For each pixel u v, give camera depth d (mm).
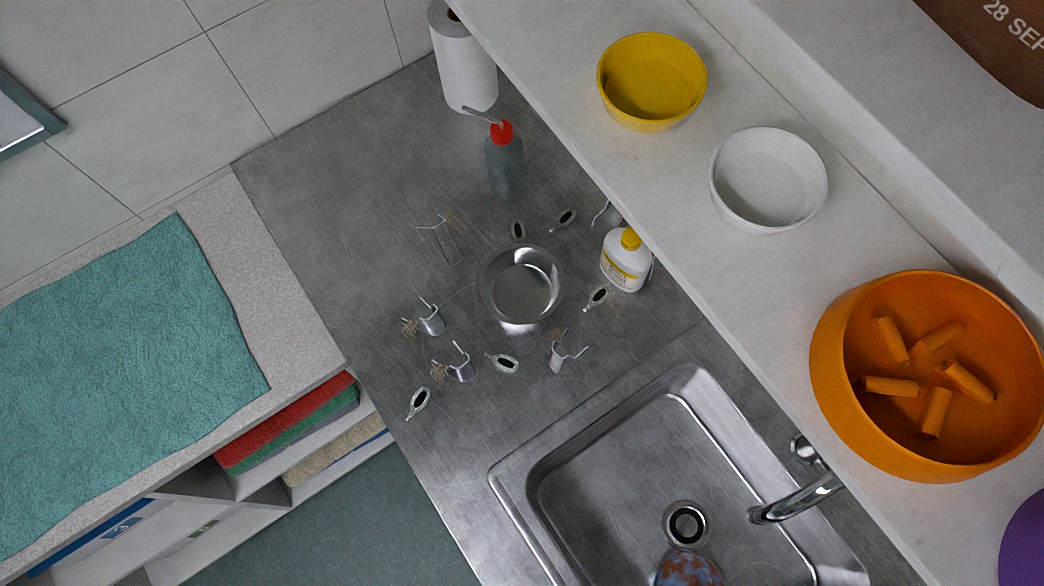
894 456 578
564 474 1232
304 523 1909
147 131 1125
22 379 1169
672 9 810
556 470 1234
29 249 1178
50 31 901
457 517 1048
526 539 1030
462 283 1190
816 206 676
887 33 370
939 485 606
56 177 1092
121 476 1104
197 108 1148
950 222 344
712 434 1247
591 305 1162
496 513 1049
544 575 1015
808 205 696
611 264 1119
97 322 1204
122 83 1026
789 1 379
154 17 972
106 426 1136
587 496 1217
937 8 364
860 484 607
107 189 1174
